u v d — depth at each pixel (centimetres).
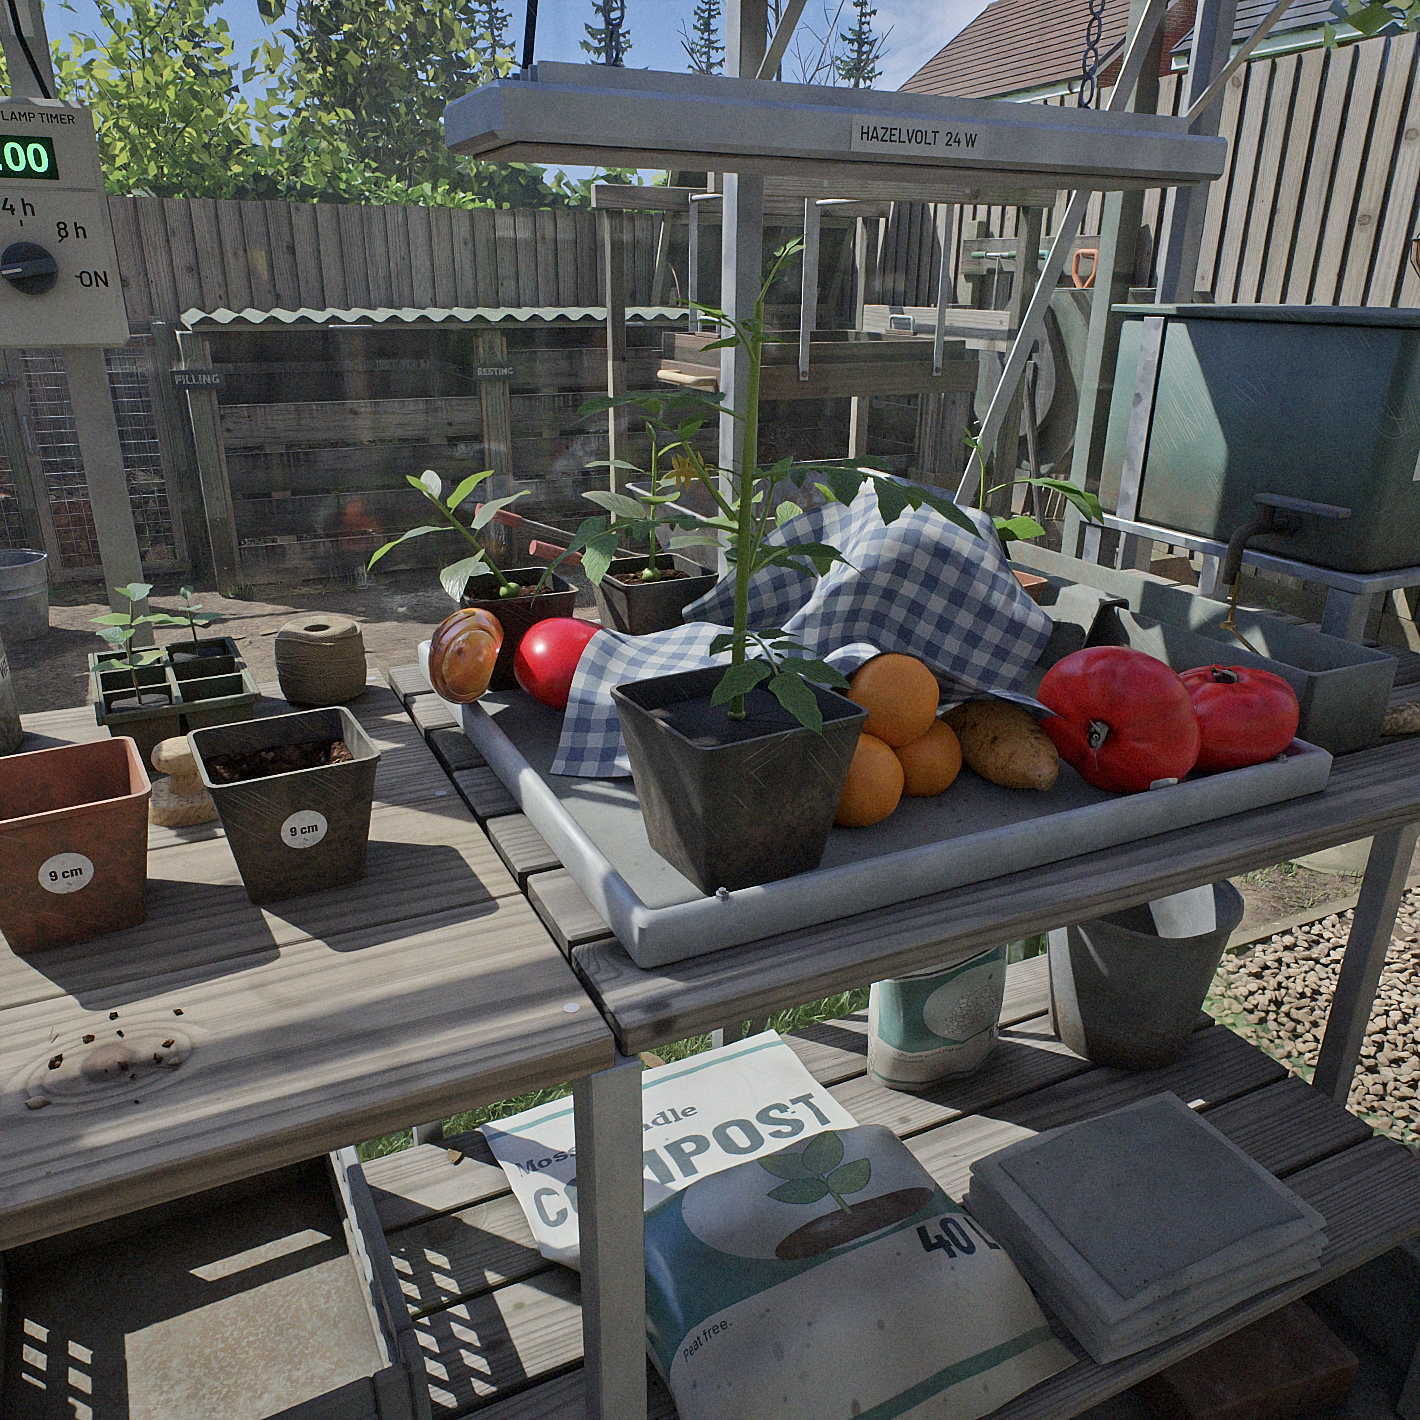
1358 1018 126.4
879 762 69.9
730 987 57.6
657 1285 90.7
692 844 63.5
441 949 60.6
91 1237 104.3
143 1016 55.0
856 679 72.7
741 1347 84.9
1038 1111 124.6
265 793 61.5
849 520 94.6
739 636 59.6
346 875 66.6
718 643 59.3
